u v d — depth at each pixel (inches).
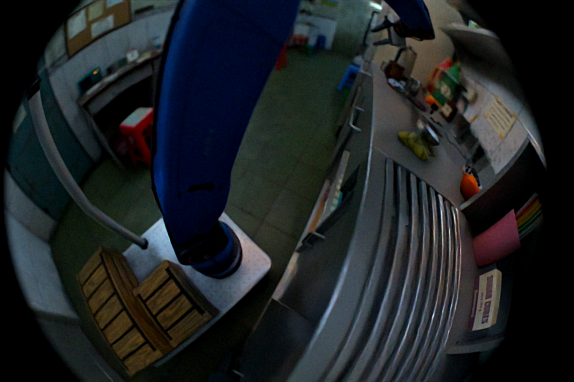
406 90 19.72
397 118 12.77
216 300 22.69
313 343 4.15
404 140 10.24
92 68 22.14
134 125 32.14
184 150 6.44
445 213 7.98
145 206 39.69
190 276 24.02
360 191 8.07
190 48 3.43
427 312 4.49
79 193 10.00
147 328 13.65
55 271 17.05
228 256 19.06
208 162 7.88
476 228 7.34
